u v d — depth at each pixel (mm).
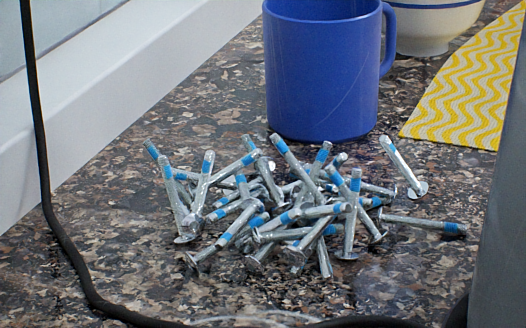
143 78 815
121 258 632
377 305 583
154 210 684
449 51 932
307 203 633
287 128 769
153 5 895
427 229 656
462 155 748
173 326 559
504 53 921
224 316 577
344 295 593
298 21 729
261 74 892
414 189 689
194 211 656
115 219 675
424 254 630
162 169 634
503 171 454
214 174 672
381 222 655
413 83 868
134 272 618
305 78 745
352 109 758
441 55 924
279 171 730
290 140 775
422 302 585
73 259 623
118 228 664
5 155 653
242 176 665
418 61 912
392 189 682
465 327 517
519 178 439
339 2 798
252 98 846
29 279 614
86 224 670
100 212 683
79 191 710
